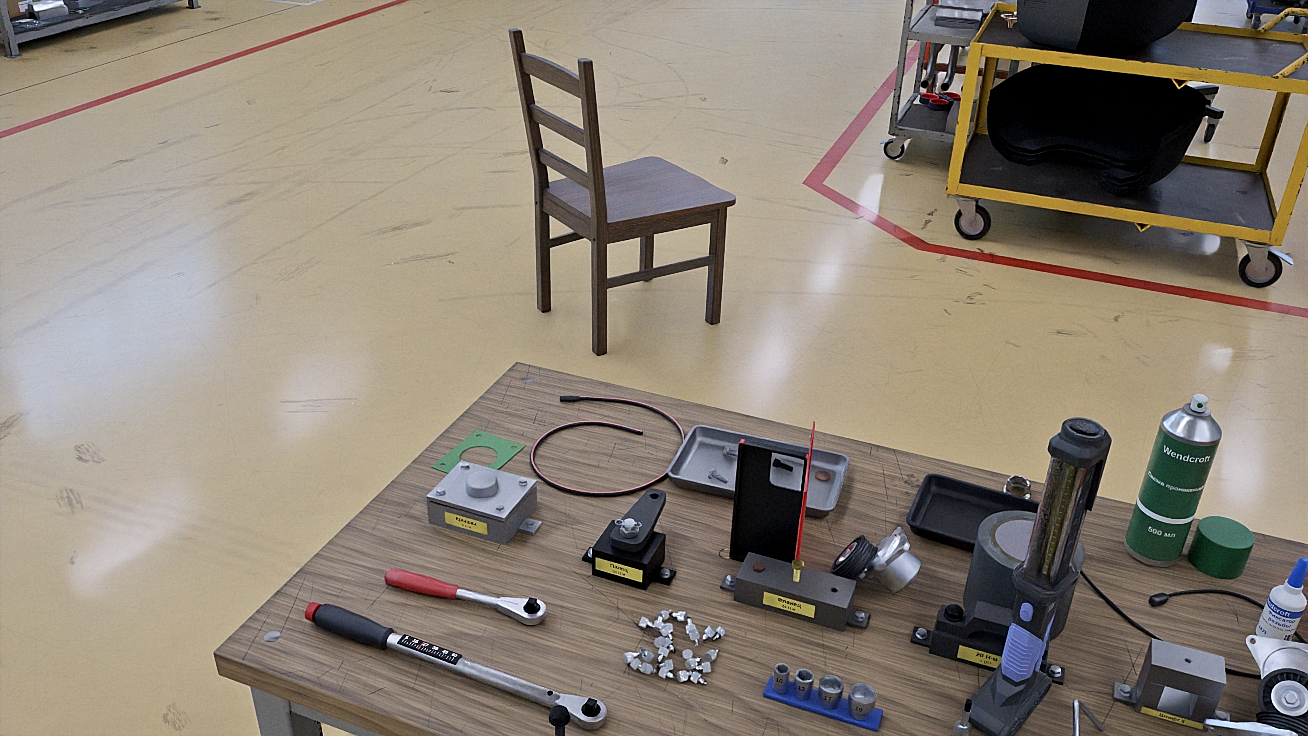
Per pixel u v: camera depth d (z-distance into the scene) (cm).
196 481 286.3
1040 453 307.3
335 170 490.1
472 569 131.0
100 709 219.2
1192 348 363.7
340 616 119.6
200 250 412.2
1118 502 145.8
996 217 460.5
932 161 520.4
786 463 151.5
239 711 219.7
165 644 235.2
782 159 517.4
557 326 366.1
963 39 480.8
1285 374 349.9
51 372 332.3
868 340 362.9
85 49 662.5
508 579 129.6
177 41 683.9
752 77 641.8
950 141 503.4
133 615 242.6
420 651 116.3
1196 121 415.9
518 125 552.5
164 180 474.6
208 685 225.5
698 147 529.6
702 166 506.2
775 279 402.2
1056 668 117.7
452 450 152.3
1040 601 103.1
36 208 444.1
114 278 389.7
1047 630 107.6
